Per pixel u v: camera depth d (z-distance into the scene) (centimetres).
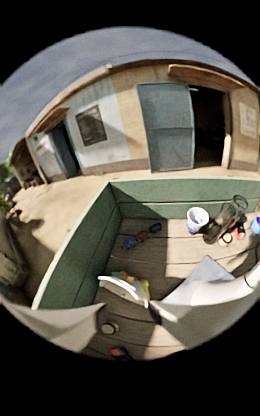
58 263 15.8
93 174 292.9
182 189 35.8
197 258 28.6
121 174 254.2
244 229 24.0
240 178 23.7
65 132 437.7
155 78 99.3
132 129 188.7
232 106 70.4
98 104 159.5
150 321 13.1
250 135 82.5
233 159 147.2
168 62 57.4
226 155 156.8
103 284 25.8
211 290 11.4
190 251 32.2
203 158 249.1
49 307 6.8
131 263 34.9
